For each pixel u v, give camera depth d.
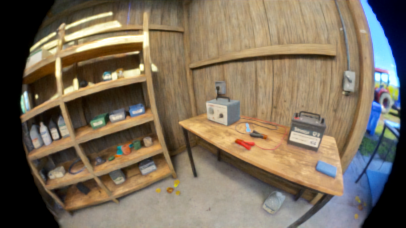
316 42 0.417
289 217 0.503
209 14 1.002
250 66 0.876
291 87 0.663
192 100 1.651
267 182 0.945
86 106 0.722
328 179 0.215
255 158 0.462
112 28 0.704
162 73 1.328
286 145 0.504
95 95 0.791
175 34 1.308
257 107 0.933
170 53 1.337
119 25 0.749
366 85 0.183
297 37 0.506
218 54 1.102
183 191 0.982
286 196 0.728
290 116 0.717
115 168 0.684
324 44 0.359
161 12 1.065
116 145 0.984
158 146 1.013
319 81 0.488
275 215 0.577
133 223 0.502
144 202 0.774
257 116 0.955
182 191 0.981
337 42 0.296
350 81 0.277
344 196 0.327
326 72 0.431
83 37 0.496
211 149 1.606
